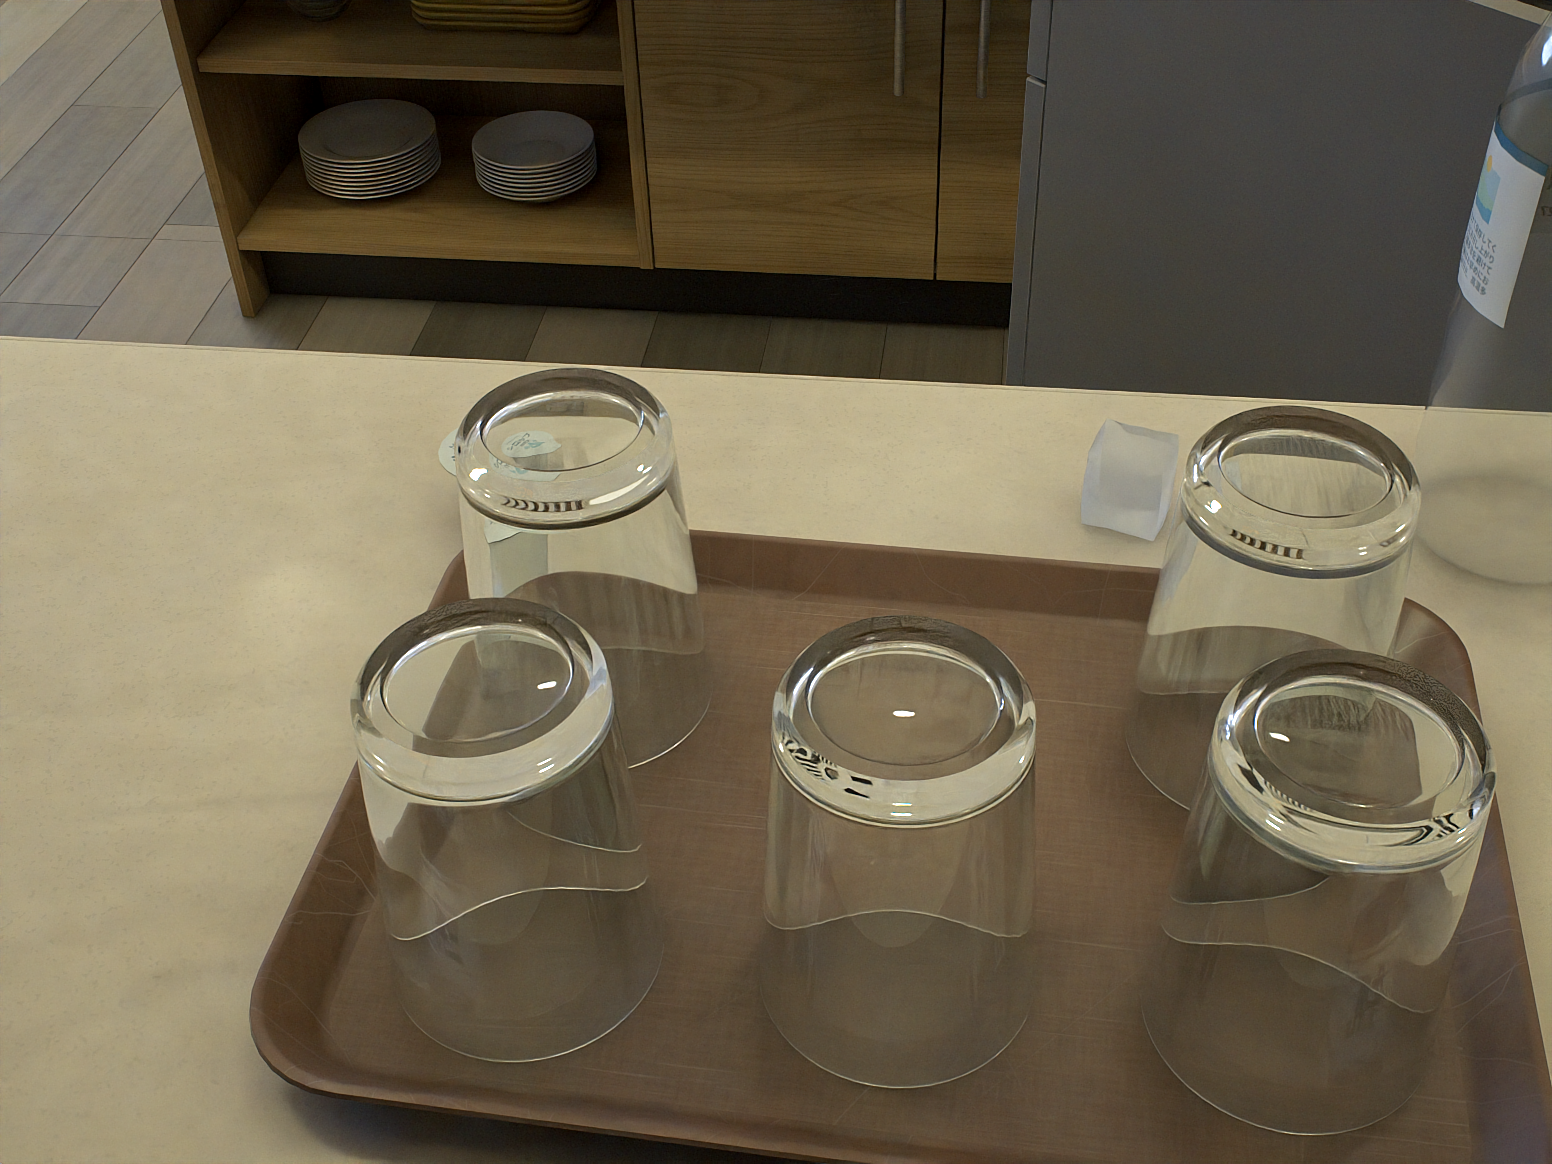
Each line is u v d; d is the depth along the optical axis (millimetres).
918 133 2086
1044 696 508
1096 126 1231
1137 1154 397
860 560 542
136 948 457
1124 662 518
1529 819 477
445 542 579
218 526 589
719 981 436
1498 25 965
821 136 2105
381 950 446
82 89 2932
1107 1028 423
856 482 598
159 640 547
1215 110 1143
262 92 2361
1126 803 477
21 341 679
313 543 581
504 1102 400
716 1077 416
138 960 454
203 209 2612
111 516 595
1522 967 418
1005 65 2018
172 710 523
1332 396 1172
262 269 2397
